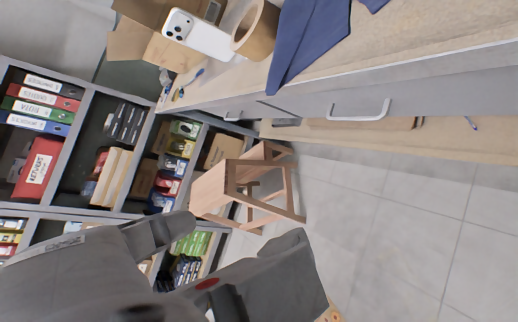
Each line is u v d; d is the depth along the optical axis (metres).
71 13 1.775
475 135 0.691
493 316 0.706
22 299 0.055
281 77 0.340
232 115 0.854
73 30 1.789
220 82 0.583
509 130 0.636
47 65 1.737
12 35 1.638
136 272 0.070
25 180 1.380
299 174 1.564
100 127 1.925
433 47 0.185
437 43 0.184
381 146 0.916
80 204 1.907
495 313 0.704
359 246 1.093
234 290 0.075
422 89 0.276
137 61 2.006
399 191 1.029
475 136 0.690
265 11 0.374
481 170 0.831
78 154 1.872
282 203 1.604
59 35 1.754
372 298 0.980
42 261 0.068
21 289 0.058
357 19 0.264
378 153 1.163
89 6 1.744
